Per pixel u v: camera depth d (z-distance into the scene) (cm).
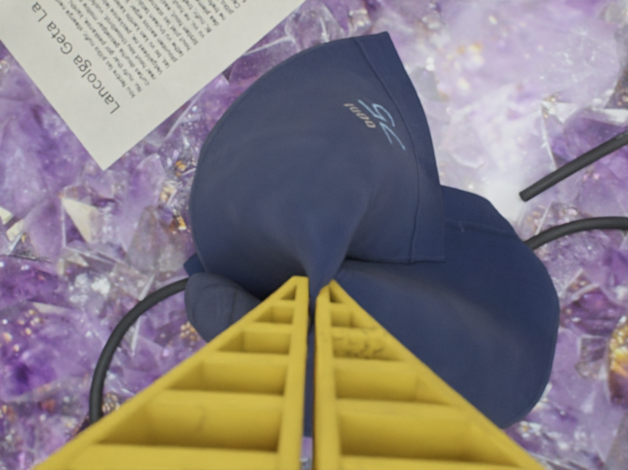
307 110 17.1
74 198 25.0
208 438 6.5
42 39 25.3
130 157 24.8
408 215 20.8
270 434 6.5
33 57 25.3
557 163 22.9
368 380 7.6
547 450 22.8
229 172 16.3
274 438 6.5
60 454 5.3
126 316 24.1
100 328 24.8
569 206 22.8
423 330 15.0
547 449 22.8
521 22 23.1
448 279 21.7
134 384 24.6
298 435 5.9
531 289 21.3
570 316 22.8
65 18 25.2
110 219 24.8
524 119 23.1
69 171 25.1
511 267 21.5
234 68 24.4
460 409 6.6
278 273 17.8
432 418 6.4
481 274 21.9
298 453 5.6
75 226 25.0
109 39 24.9
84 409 24.8
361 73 22.0
